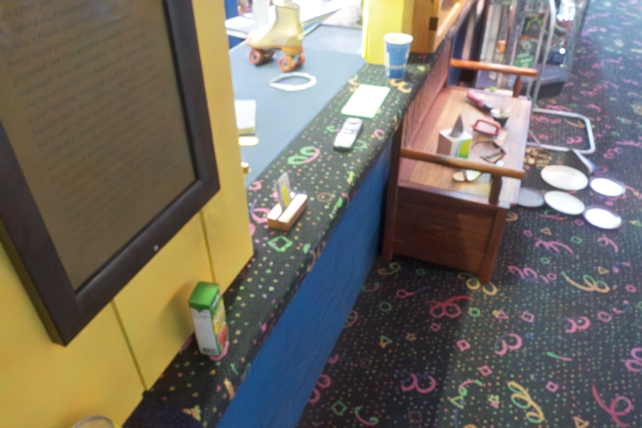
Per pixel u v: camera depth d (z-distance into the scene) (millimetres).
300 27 1672
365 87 1612
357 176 1233
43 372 530
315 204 1111
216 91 730
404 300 2291
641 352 2039
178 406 711
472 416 1820
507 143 2541
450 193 2176
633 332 2125
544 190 3009
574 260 2501
